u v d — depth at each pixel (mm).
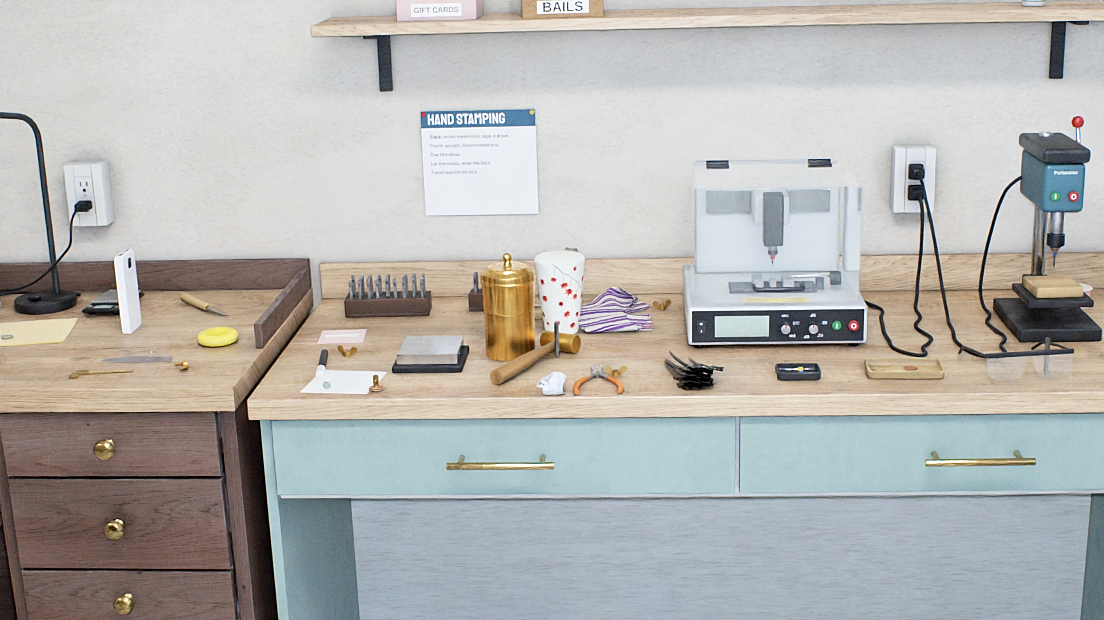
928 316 2656
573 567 3025
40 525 2427
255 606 2478
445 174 2818
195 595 2446
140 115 2823
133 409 2346
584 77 2756
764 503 2963
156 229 2885
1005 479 2309
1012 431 2287
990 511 2941
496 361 2481
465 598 3059
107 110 2824
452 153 2806
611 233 2836
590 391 2322
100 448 2346
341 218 2858
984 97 2724
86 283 2908
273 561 2440
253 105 2805
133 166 2852
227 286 2894
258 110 2808
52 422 2373
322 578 2733
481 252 2861
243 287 2892
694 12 2615
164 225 2882
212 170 2846
